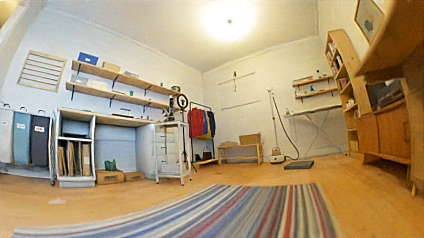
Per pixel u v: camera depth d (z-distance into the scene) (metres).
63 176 0.864
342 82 1.501
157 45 2.750
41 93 0.961
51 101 1.107
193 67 3.864
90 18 1.491
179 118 3.238
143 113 2.475
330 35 1.268
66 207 0.503
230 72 3.699
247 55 3.378
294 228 0.456
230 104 3.548
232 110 3.525
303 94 2.533
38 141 0.729
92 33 1.647
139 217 0.685
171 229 0.589
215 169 2.603
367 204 0.318
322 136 2.199
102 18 1.614
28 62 0.700
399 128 0.296
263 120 3.021
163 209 0.853
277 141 2.769
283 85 2.821
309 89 2.458
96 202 0.762
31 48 0.695
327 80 2.212
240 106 3.407
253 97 3.201
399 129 0.295
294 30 2.311
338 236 0.258
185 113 3.434
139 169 2.045
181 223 0.664
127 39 2.283
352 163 1.073
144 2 1.595
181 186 1.509
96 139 1.667
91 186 1.107
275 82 2.940
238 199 1.004
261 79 3.153
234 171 2.238
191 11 1.962
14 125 0.449
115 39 2.065
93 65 1.499
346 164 1.134
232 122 3.482
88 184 1.084
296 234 0.404
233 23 2.295
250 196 1.032
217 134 3.696
